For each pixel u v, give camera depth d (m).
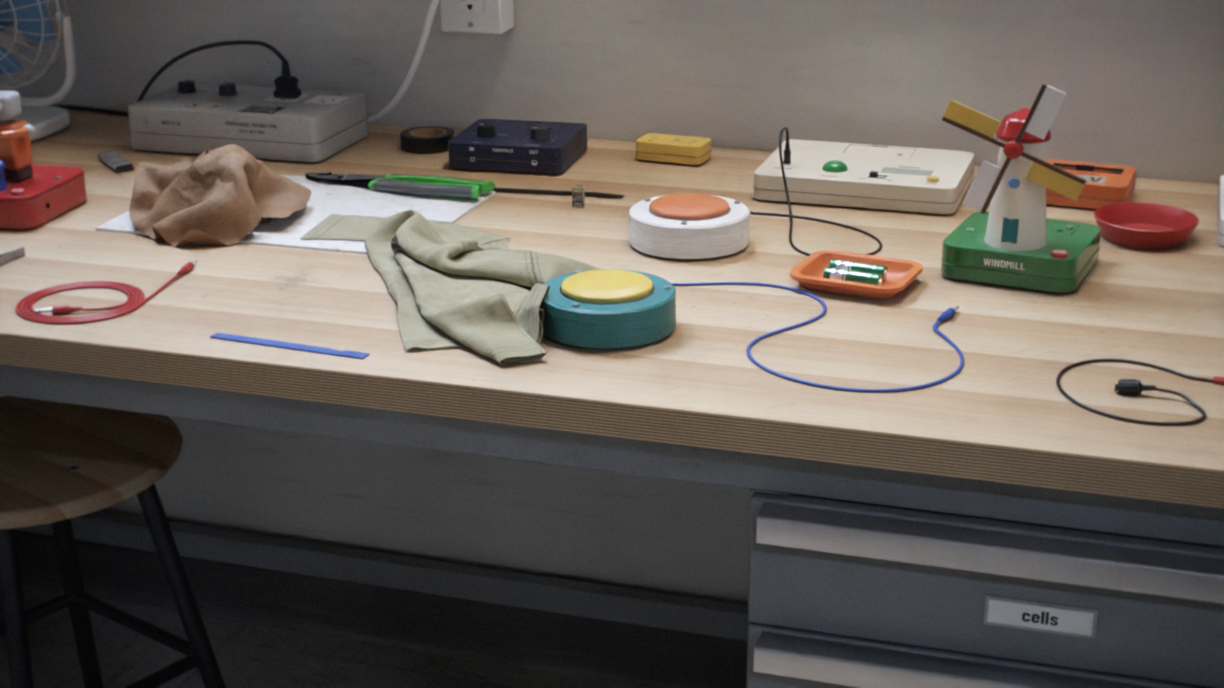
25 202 1.758
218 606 2.511
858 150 1.906
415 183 1.852
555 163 1.924
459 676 2.363
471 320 1.463
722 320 1.505
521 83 2.086
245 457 2.405
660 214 1.665
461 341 1.445
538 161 1.928
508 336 1.447
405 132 2.045
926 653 1.376
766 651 1.388
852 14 1.938
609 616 2.263
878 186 1.787
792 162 1.862
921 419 1.305
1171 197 1.836
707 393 1.356
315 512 2.403
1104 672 1.336
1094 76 1.884
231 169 1.721
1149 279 1.594
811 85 1.981
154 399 1.518
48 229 1.772
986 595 1.340
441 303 1.522
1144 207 1.742
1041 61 1.895
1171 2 1.832
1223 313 1.509
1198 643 1.303
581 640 2.344
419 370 1.406
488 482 2.301
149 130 2.036
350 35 2.130
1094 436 1.273
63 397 1.548
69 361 1.484
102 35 2.234
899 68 1.944
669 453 1.386
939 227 1.745
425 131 2.064
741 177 1.920
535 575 2.301
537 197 1.856
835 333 1.473
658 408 1.332
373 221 1.765
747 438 1.318
